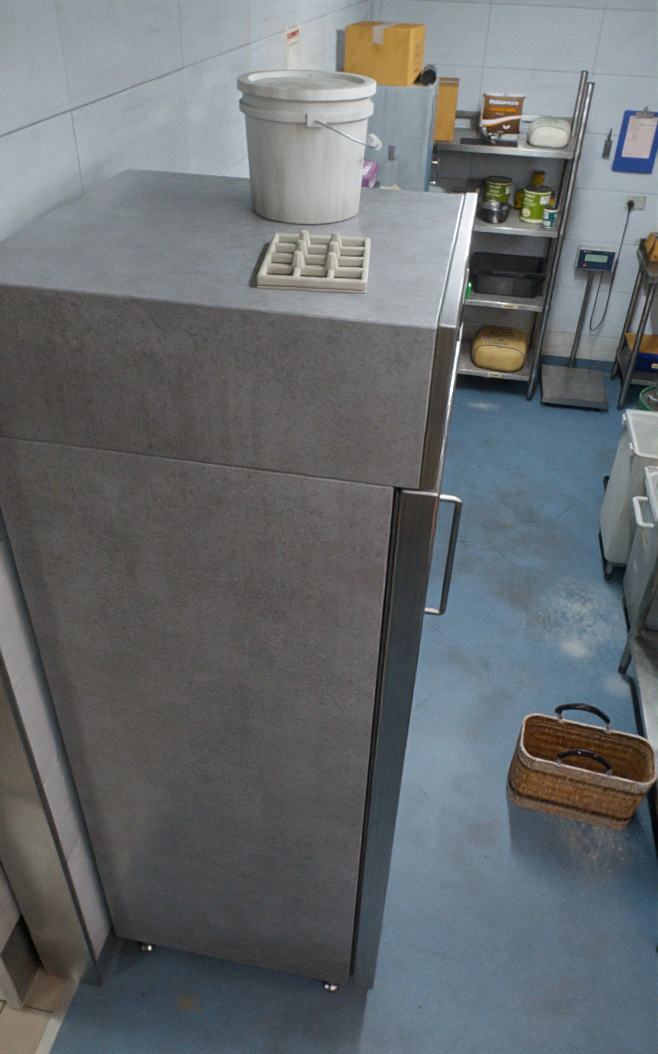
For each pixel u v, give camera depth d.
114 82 1.563
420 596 1.248
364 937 1.912
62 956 2.100
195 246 1.212
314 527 1.207
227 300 1.038
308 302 1.040
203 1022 2.108
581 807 2.579
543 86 4.449
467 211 1.399
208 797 1.686
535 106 4.514
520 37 4.335
